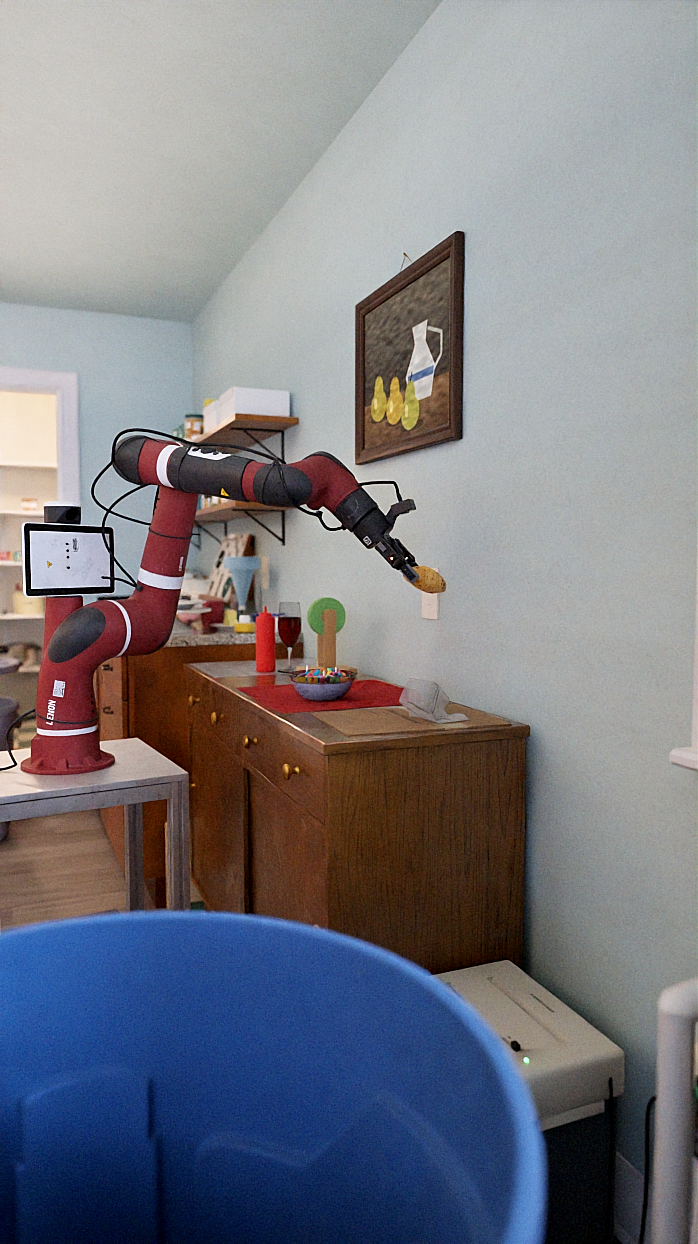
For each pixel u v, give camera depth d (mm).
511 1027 1374
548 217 1561
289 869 1763
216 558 4063
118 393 4344
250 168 2715
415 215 2055
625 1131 1430
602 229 1423
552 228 1551
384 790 1516
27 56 2115
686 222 1249
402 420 2126
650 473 1333
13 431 6110
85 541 1932
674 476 1285
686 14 1239
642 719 1365
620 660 1410
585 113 1456
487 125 1745
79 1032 867
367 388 2324
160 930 878
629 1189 1403
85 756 1902
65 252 3450
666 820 1320
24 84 2239
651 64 1307
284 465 1625
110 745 2149
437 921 1577
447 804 1568
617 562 1410
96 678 3453
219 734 2226
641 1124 1392
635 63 1340
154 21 1978
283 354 3039
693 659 1260
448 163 1899
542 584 1609
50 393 4253
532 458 1628
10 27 2001
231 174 2757
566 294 1518
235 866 2127
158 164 2688
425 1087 737
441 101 1921
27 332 4159
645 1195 1255
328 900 1488
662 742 1324
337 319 2546
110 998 874
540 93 1574
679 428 1273
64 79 2216
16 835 3526
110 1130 865
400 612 2193
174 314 4310
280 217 3029
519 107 1637
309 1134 848
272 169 2722
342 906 1499
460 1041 686
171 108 2357
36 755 1889
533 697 1647
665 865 1325
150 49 2086
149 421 4413
